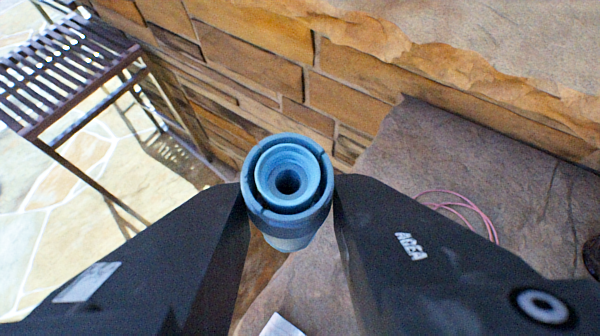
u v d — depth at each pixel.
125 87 1.014
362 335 0.074
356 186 0.106
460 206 0.425
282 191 0.127
